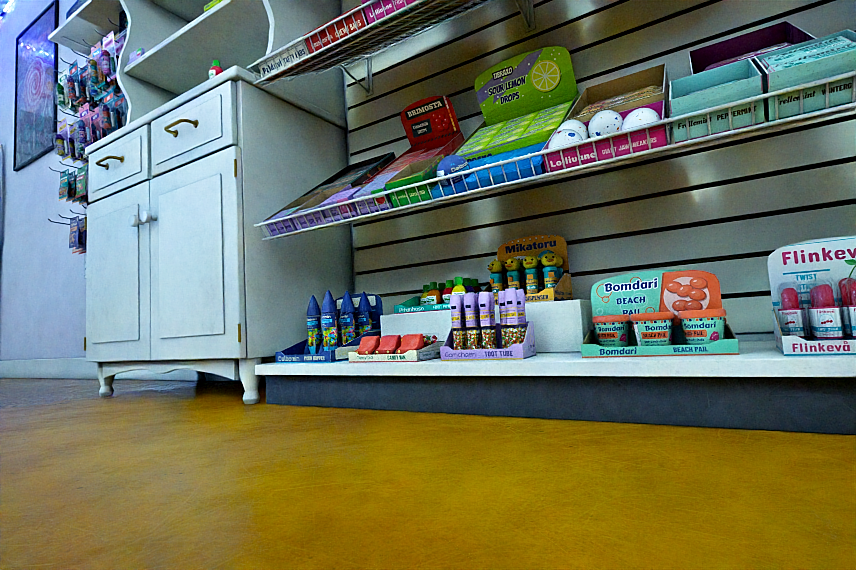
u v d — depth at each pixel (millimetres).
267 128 1228
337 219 1019
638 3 1033
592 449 561
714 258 946
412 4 916
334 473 528
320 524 389
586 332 901
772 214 898
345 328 1104
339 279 1408
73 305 2508
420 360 890
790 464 466
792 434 573
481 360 821
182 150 1253
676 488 421
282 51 1100
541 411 755
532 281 1006
